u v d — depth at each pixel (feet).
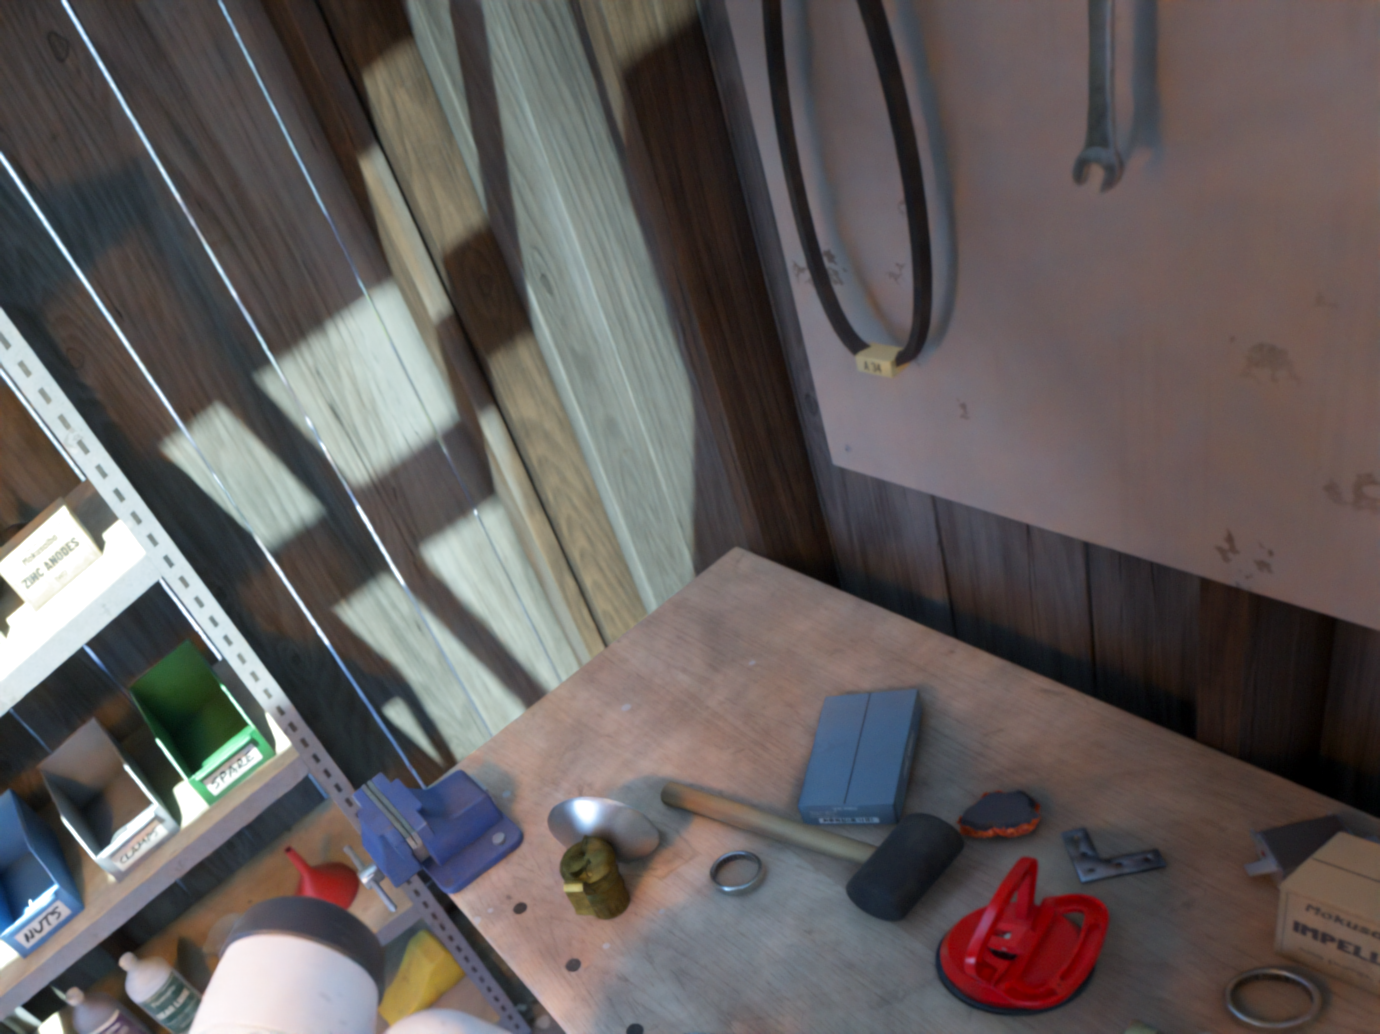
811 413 4.322
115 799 6.357
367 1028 2.016
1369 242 2.002
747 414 4.328
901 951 3.417
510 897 4.477
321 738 7.534
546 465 6.384
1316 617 2.929
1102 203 2.380
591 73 4.096
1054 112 2.337
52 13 4.886
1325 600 2.554
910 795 3.703
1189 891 3.046
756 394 4.289
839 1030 3.387
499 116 4.814
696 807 4.102
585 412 6.026
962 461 3.268
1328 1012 2.713
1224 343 2.355
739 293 4.031
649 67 3.508
